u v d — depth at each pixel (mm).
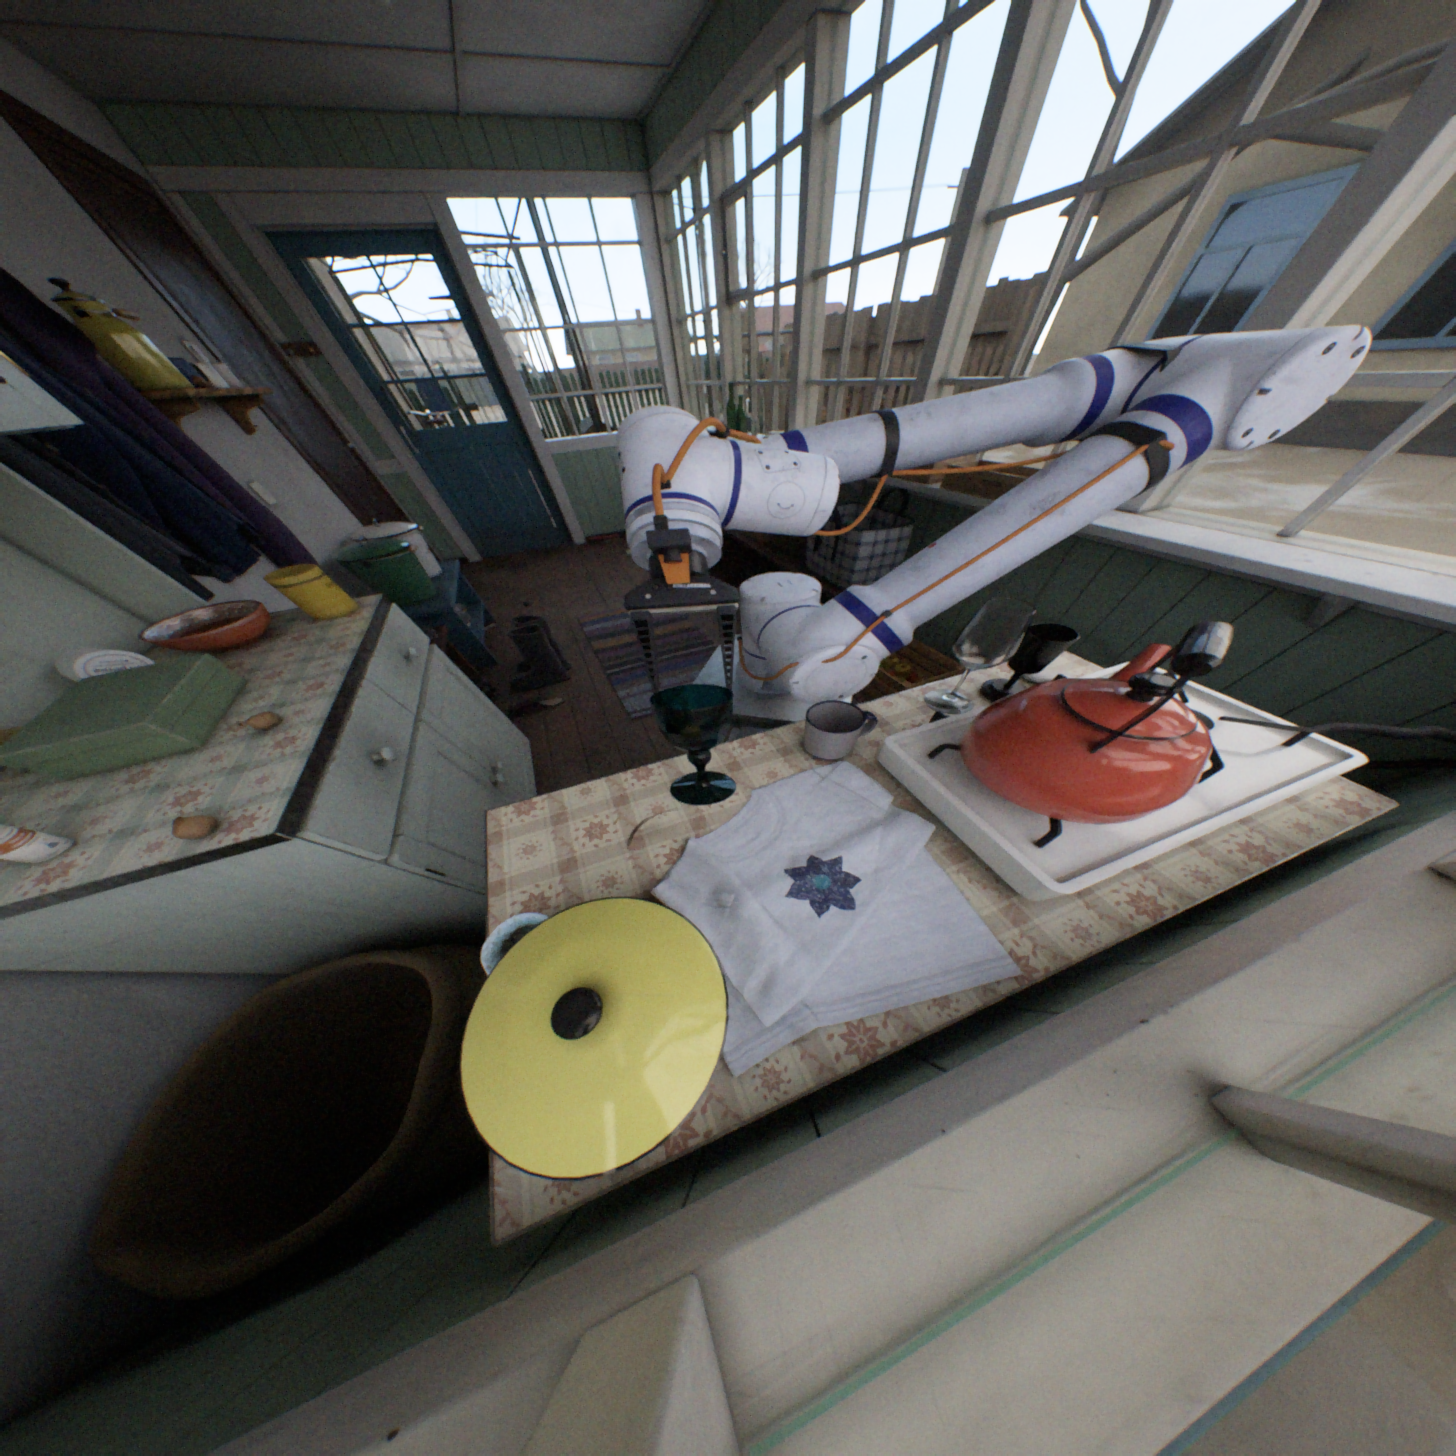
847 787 567
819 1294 197
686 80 1673
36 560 737
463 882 761
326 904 654
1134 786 346
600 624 2428
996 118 917
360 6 1317
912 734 548
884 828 506
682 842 524
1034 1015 359
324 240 2051
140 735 545
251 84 1600
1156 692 328
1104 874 390
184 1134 575
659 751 1601
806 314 1669
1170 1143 226
